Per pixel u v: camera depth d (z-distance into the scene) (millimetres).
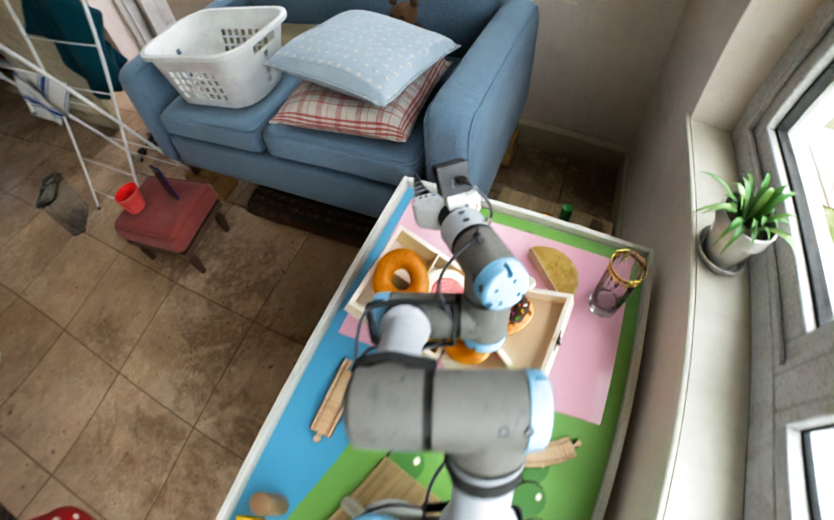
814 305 459
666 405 574
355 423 316
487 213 922
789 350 461
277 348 1384
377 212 1289
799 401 398
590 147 1722
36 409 1246
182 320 1452
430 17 1326
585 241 872
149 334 1421
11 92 2699
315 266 1560
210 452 1183
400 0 1306
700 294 602
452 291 734
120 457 1157
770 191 522
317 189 1312
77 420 1225
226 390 1302
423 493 610
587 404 684
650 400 649
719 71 726
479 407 314
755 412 474
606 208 1659
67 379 1314
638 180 1328
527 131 1799
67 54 1282
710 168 758
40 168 2078
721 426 485
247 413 1259
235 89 1146
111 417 1235
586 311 781
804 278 485
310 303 1476
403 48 970
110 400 1271
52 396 1275
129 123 2237
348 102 1027
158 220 1363
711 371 531
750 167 693
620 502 585
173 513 1066
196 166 1512
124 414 1243
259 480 631
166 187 1366
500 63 1003
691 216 692
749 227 531
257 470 641
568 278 791
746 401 499
